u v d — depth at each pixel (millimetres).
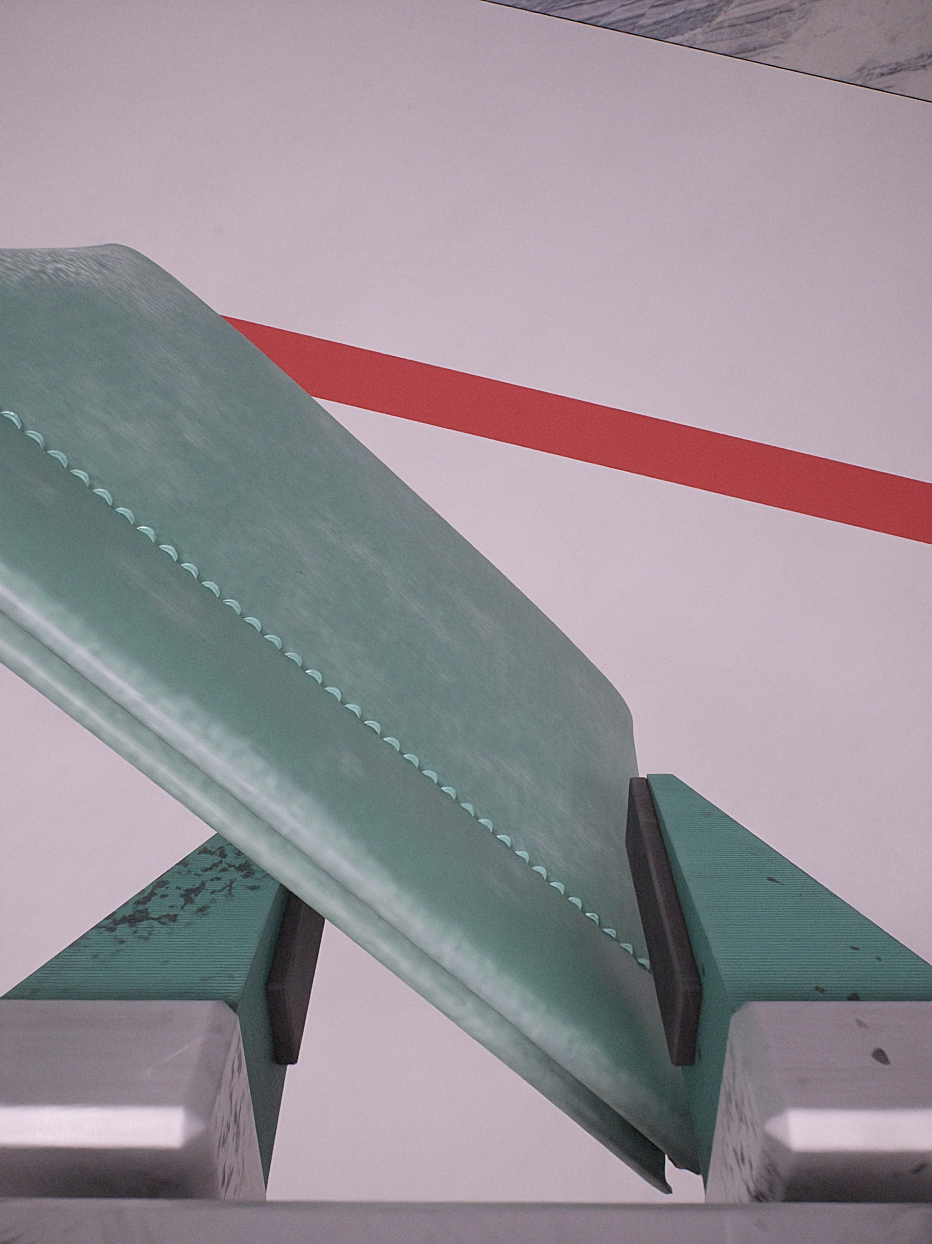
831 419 410
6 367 99
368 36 480
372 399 397
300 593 110
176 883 93
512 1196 291
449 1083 301
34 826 322
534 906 99
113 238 420
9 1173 65
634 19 488
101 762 332
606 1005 96
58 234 419
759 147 469
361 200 438
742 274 437
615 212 446
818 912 88
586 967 98
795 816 342
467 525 378
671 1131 92
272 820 83
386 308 416
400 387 400
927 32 462
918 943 328
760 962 81
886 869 337
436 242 432
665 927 93
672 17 483
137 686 81
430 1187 290
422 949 87
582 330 419
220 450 119
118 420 107
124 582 87
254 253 422
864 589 379
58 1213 56
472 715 119
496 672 133
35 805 325
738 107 479
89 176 432
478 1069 304
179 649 86
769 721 355
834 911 88
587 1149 297
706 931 85
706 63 490
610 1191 293
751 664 364
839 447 405
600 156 459
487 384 404
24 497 85
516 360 410
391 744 103
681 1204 57
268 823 84
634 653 362
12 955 307
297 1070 300
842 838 340
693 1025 88
